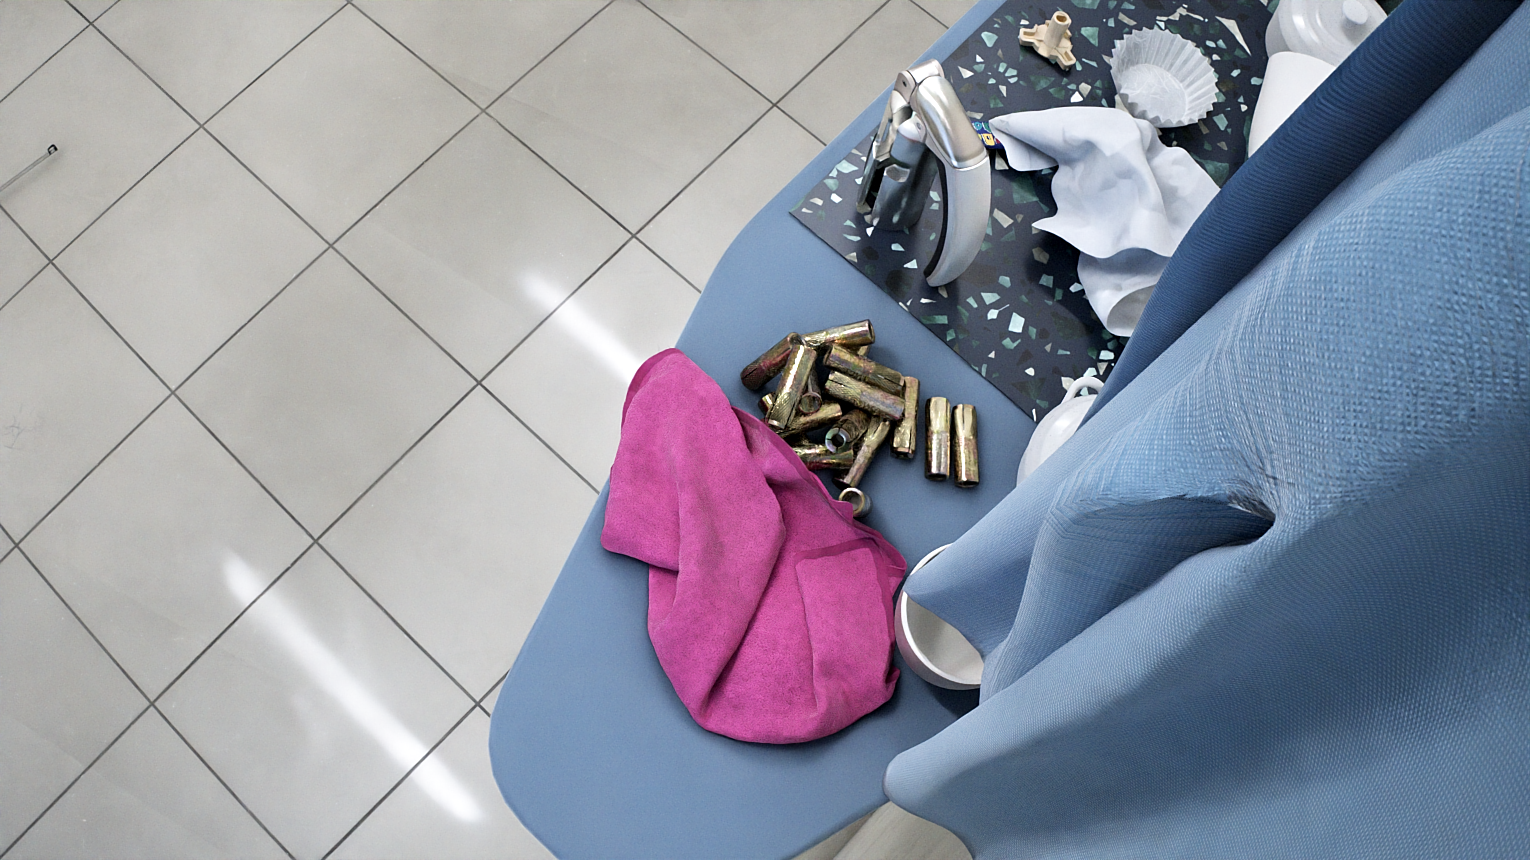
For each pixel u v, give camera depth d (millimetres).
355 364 1858
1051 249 900
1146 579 390
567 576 839
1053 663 446
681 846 788
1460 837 276
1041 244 901
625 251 1903
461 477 1807
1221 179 916
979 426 864
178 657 1738
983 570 602
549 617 831
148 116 1990
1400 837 305
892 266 897
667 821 793
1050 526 384
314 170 1952
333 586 1764
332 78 2001
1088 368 873
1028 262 897
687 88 1984
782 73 1991
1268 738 384
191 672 1732
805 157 1946
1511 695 270
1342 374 239
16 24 2055
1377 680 323
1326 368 243
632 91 1984
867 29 2015
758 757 803
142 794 1684
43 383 1859
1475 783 279
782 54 2001
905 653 759
